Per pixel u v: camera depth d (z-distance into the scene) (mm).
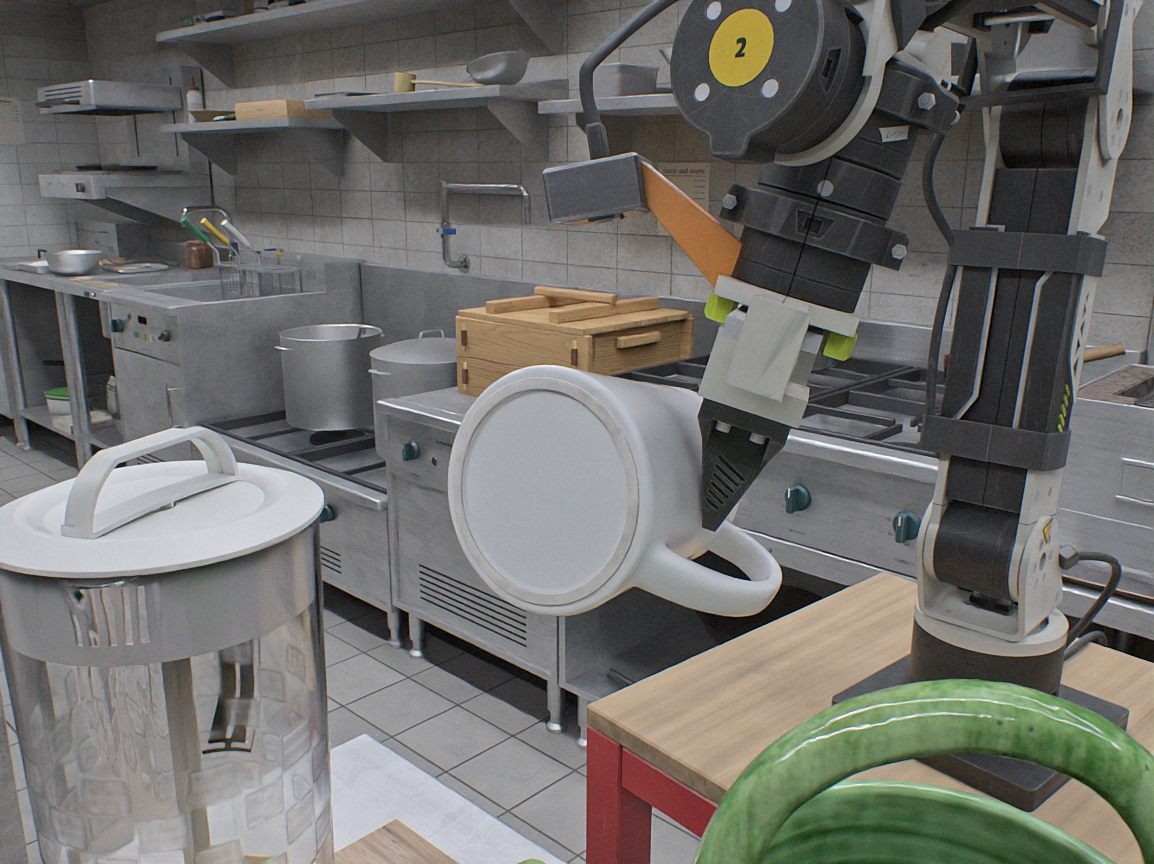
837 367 2386
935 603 662
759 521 1793
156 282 4183
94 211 5247
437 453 2422
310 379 3228
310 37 3731
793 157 378
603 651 2328
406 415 2437
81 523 393
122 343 3611
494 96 2734
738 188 419
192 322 3295
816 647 792
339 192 3789
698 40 360
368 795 629
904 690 199
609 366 2364
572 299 2658
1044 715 189
